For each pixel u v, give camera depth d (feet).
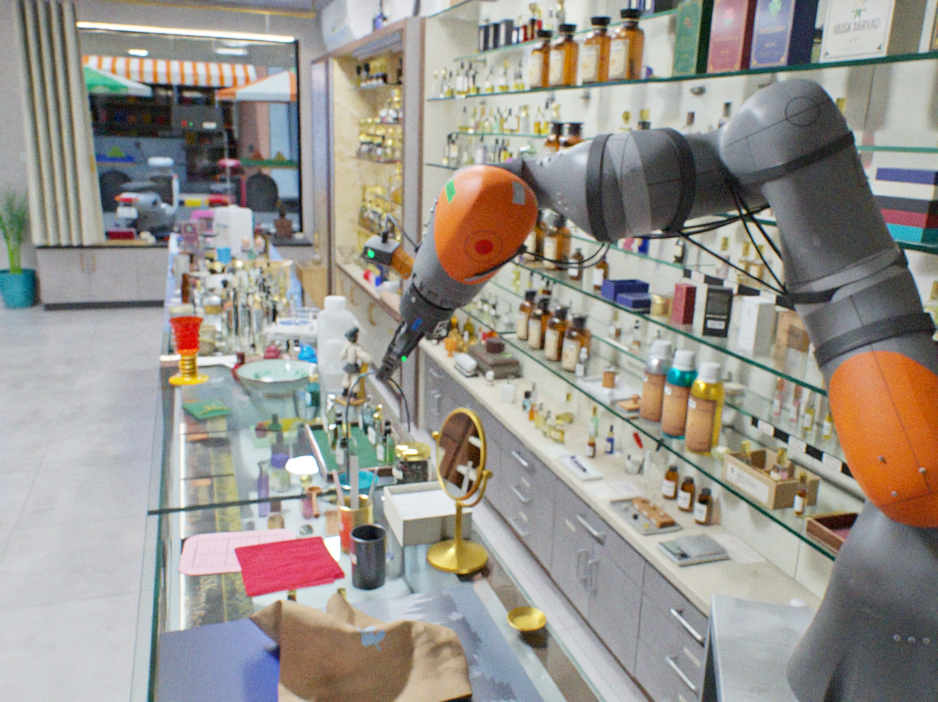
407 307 3.798
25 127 20.477
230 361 8.037
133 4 22.567
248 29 23.624
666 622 7.112
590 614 8.516
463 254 3.503
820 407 6.309
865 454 3.098
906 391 3.032
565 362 8.846
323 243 22.157
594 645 8.536
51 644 8.282
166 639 3.699
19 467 12.409
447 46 12.878
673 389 6.869
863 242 3.211
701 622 6.608
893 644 3.276
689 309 6.703
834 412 3.270
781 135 3.170
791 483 5.671
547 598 9.365
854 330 3.192
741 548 7.162
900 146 5.481
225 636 3.733
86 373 17.074
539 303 9.597
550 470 9.285
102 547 10.171
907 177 4.517
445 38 12.837
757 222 3.603
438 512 4.731
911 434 2.984
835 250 3.225
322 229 22.187
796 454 6.581
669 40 7.962
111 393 15.880
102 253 22.283
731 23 5.950
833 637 3.468
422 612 3.965
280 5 23.451
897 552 3.361
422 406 14.348
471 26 12.916
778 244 6.647
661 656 7.223
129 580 9.462
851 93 5.853
